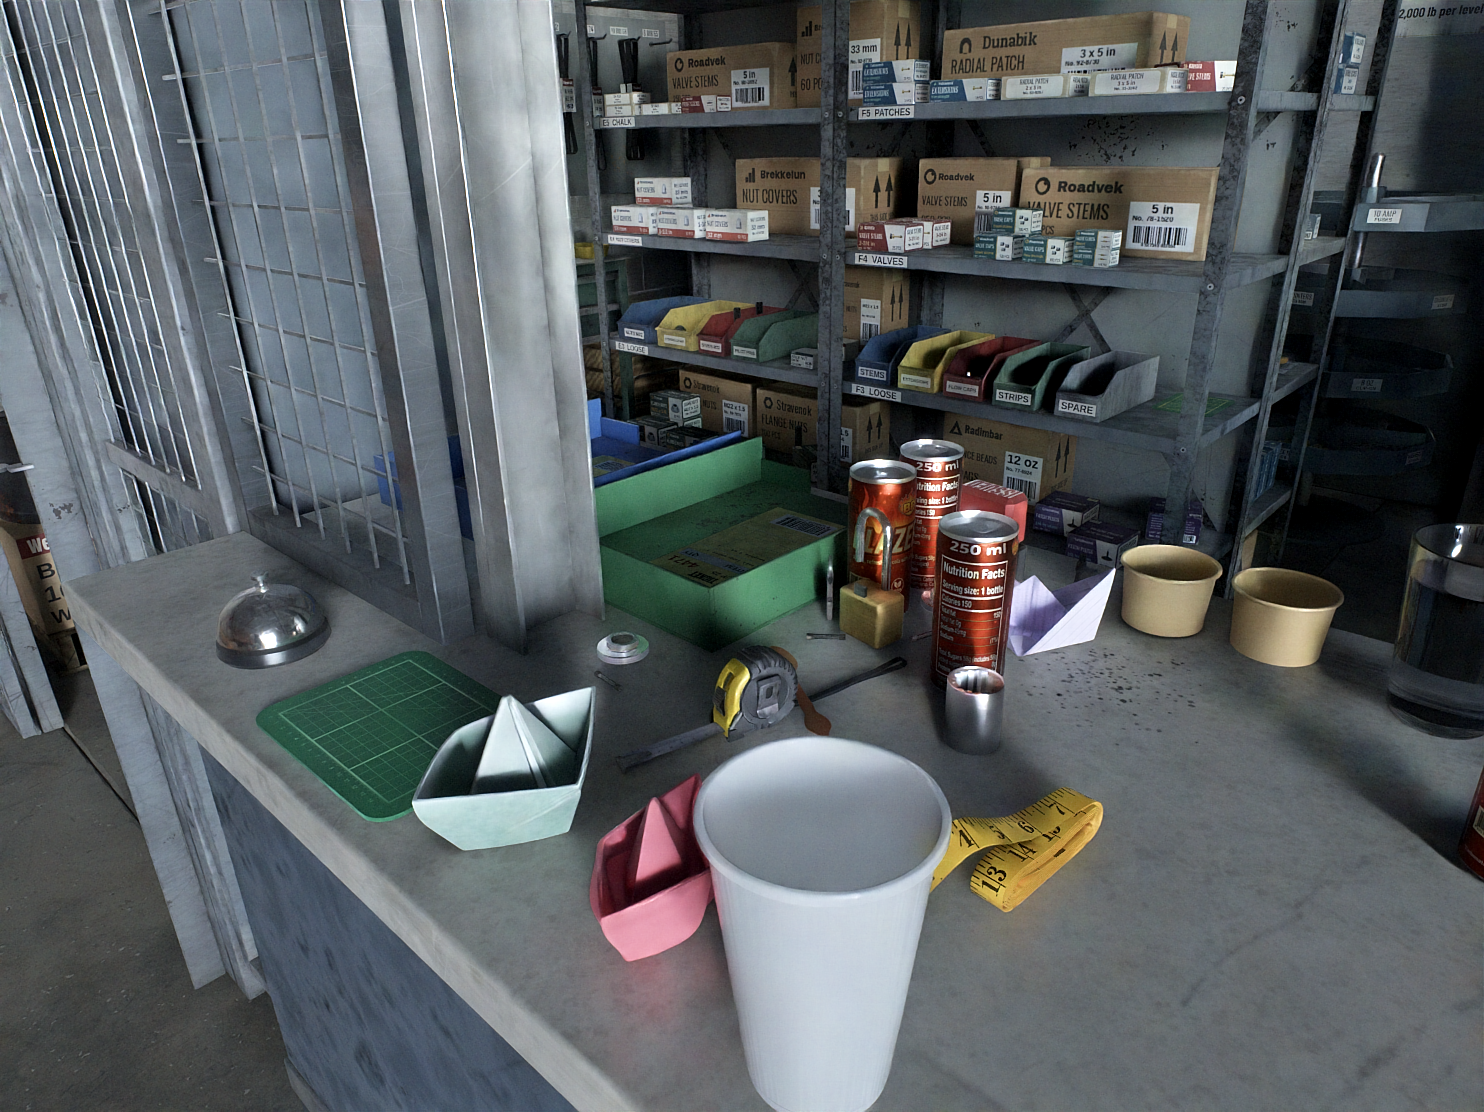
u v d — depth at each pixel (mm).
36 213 1192
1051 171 2225
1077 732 646
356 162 636
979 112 2056
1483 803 504
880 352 2566
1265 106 1786
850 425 2883
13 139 1157
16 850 2114
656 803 478
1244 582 753
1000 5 2413
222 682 729
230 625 741
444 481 731
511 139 670
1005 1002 447
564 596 813
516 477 747
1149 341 2417
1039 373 2417
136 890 1993
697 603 747
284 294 1001
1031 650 734
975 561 639
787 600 804
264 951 1118
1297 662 713
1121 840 547
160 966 1806
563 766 584
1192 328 2339
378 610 836
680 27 4990
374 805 585
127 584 896
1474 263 3479
